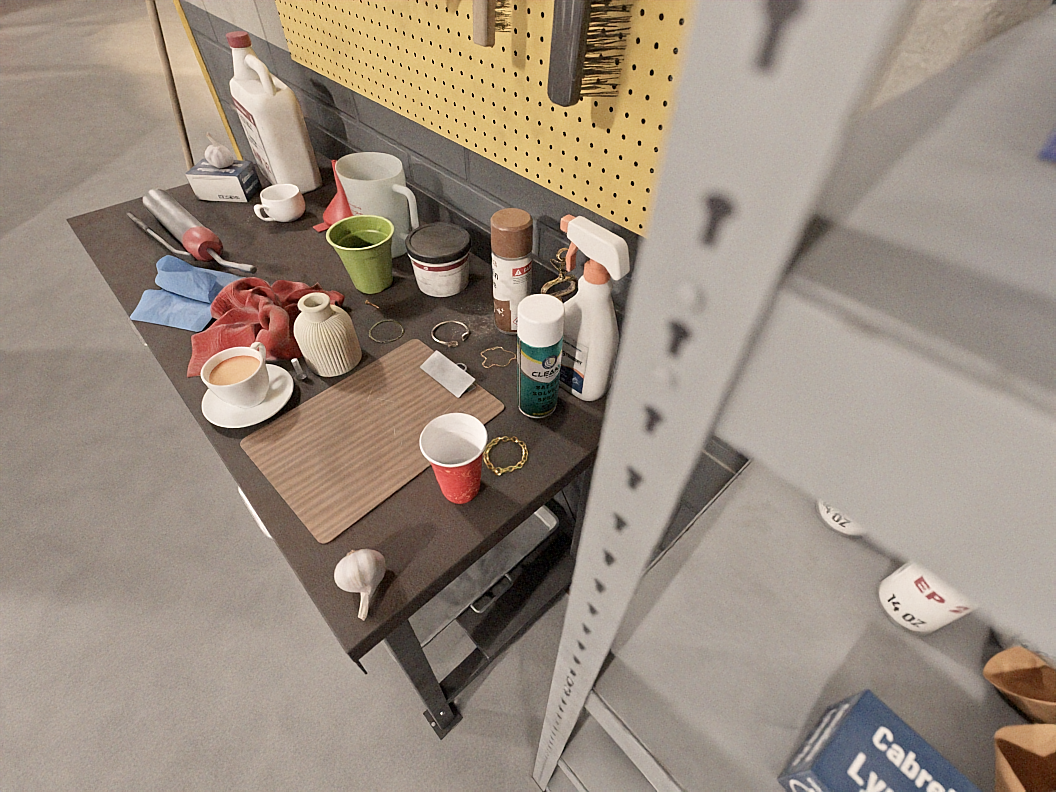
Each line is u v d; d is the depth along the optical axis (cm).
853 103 9.1
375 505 65.9
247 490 67.5
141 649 135.4
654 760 40.4
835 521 52.8
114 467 173.3
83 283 241.8
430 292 95.0
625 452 20.2
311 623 140.3
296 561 61.0
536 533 136.6
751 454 15.6
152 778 117.2
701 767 40.0
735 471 83.0
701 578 50.1
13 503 163.7
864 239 13.4
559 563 131.4
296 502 66.0
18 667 132.2
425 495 67.3
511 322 87.0
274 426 74.3
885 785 34.4
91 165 324.4
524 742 122.7
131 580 147.6
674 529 105.2
